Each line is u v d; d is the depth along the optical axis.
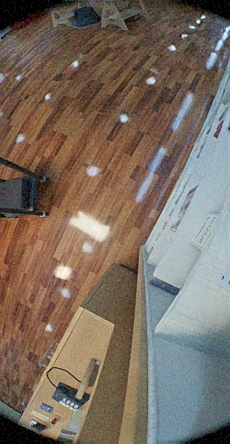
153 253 0.814
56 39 1.593
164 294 0.486
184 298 0.245
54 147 1.550
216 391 0.136
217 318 0.240
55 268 1.541
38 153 1.563
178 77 1.460
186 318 0.244
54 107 1.558
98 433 0.142
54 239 1.542
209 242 0.256
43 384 0.622
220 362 0.216
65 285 1.534
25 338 1.575
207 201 0.515
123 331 0.570
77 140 1.533
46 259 1.548
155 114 1.480
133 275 1.324
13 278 1.579
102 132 1.516
